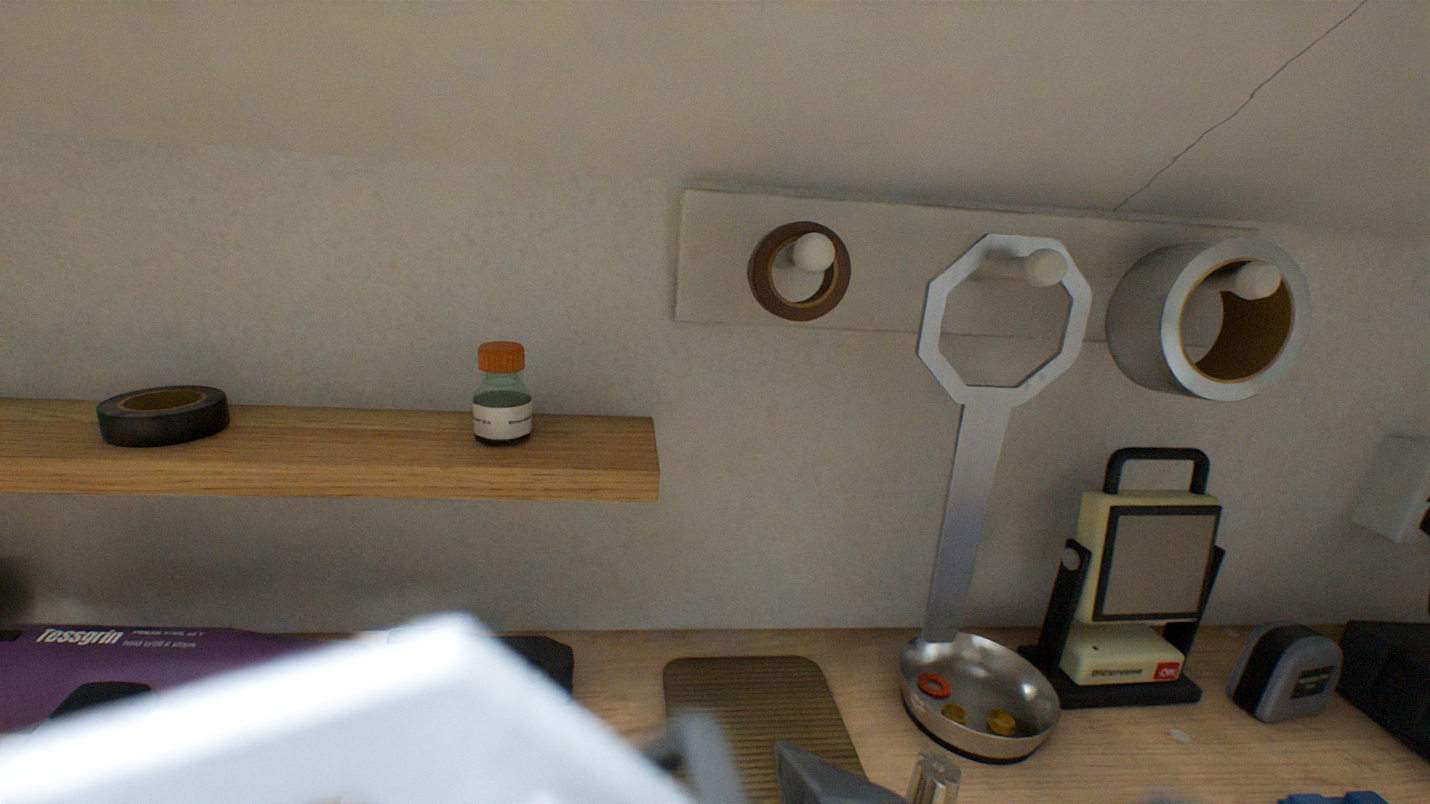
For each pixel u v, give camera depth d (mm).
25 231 408
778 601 552
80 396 442
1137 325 427
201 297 431
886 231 444
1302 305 418
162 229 415
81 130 391
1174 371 415
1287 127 400
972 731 423
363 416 446
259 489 372
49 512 465
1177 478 554
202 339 439
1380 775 449
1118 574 470
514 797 56
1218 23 332
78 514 468
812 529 533
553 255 445
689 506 515
